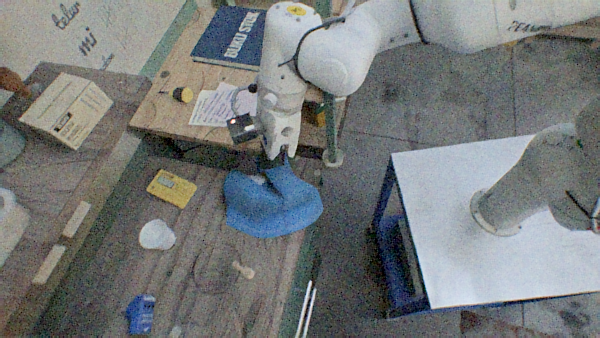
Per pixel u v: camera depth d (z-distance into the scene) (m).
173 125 0.732
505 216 0.679
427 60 2.010
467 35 0.314
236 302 0.655
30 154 0.454
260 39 0.806
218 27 0.847
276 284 0.663
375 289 1.411
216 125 0.716
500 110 1.776
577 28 1.881
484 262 0.713
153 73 0.805
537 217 0.746
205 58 0.802
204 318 0.647
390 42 0.446
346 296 1.411
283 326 0.710
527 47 1.969
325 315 1.384
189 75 0.804
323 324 1.368
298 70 0.408
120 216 0.780
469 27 0.308
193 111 0.742
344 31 0.388
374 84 1.966
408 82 1.944
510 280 0.690
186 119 0.736
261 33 0.816
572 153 0.489
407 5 0.400
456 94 1.861
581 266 0.688
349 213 1.591
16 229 0.379
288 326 0.775
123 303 0.680
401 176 0.835
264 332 0.623
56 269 0.654
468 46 0.325
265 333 0.622
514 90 1.829
